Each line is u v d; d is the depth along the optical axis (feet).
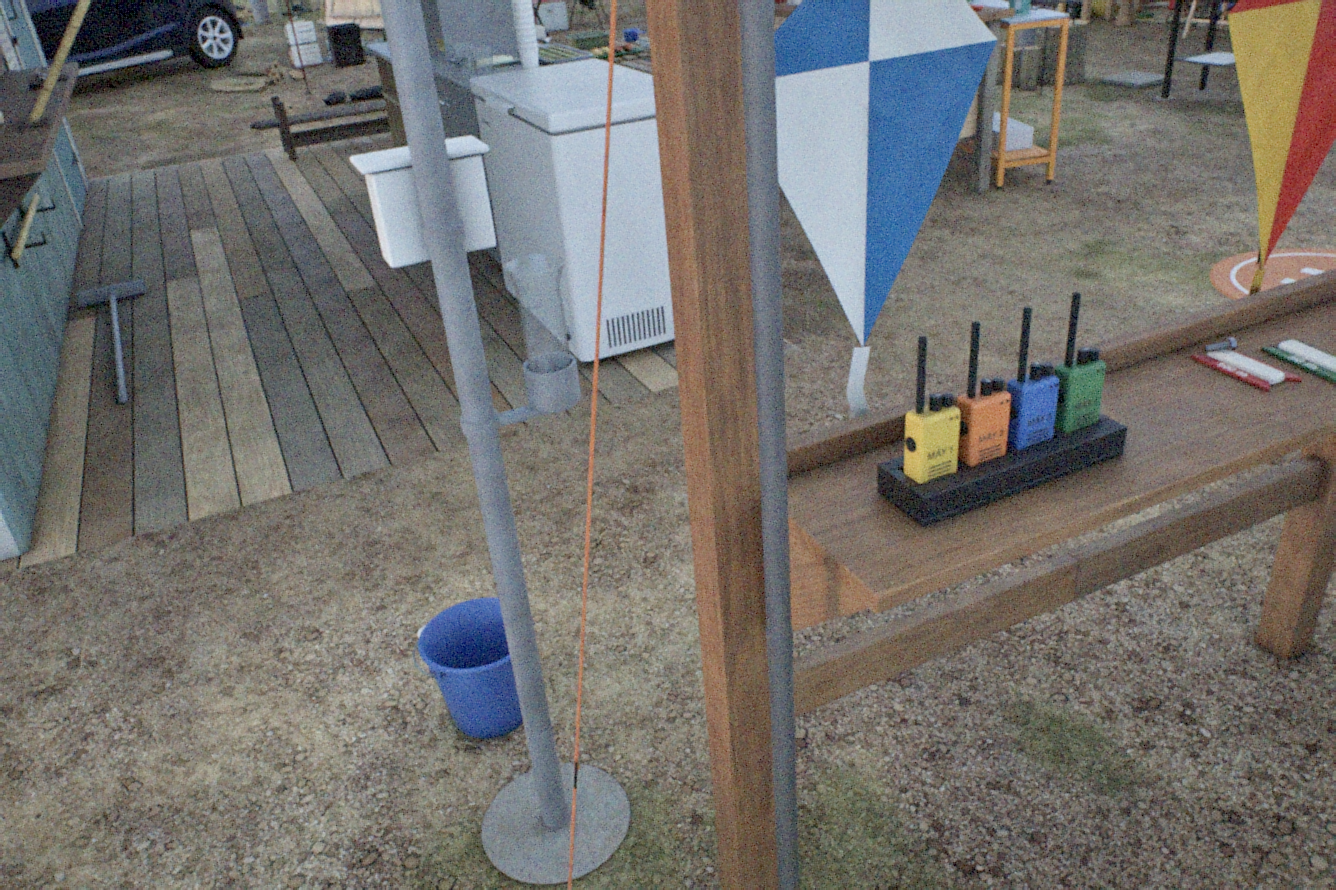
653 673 7.257
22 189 9.805
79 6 10.688
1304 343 5.067
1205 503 5.916
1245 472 8.900
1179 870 5.559
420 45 4.028
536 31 36.868
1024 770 6.240
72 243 17.455
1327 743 6.238
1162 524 5.771
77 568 9.026
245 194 20.416
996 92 23.225
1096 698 6.713
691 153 3.522
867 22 3.868
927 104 4.124
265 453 10.658
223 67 37.353
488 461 4.903
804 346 11.930
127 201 20.685
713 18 3.360
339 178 20.973
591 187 10.848
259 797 6.534
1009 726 6.560
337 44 34.566
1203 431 4.449
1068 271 13.334
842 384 10.994
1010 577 5.462
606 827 6.091
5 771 6.914
